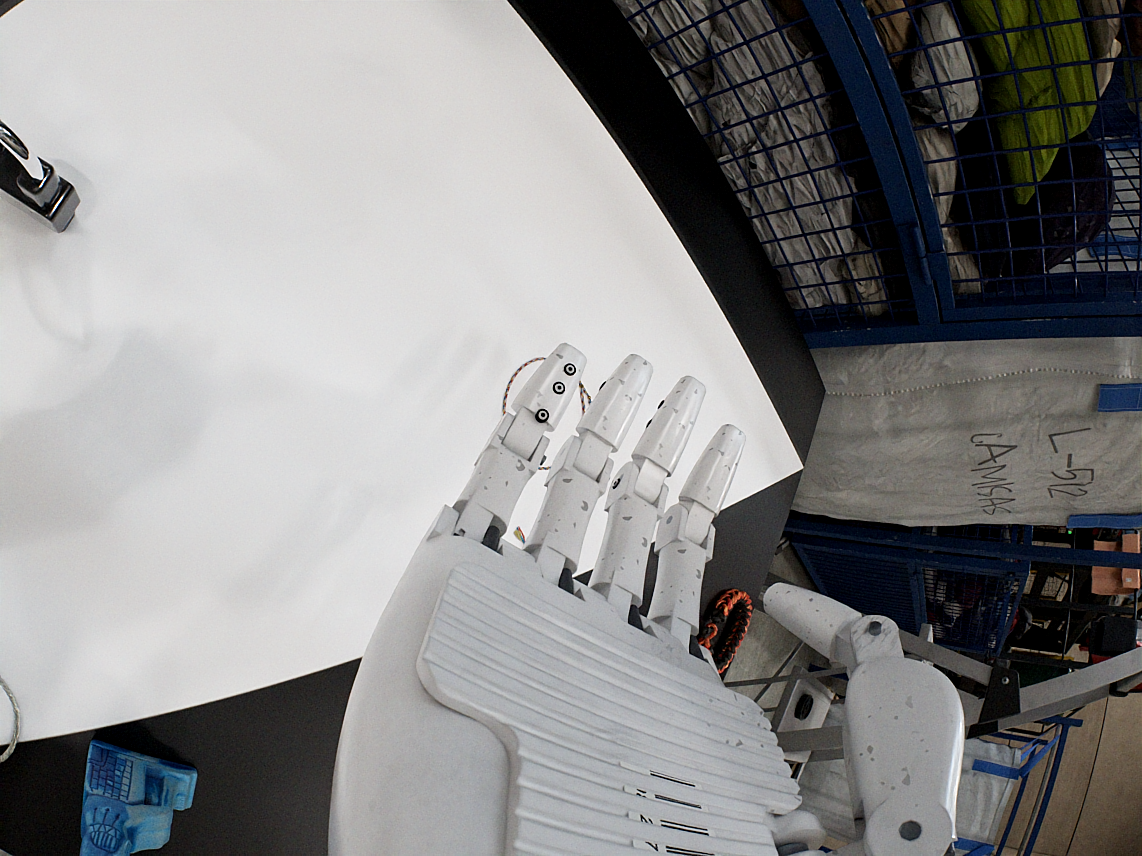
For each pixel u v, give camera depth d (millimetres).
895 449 1061
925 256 569
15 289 119
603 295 364
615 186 371
